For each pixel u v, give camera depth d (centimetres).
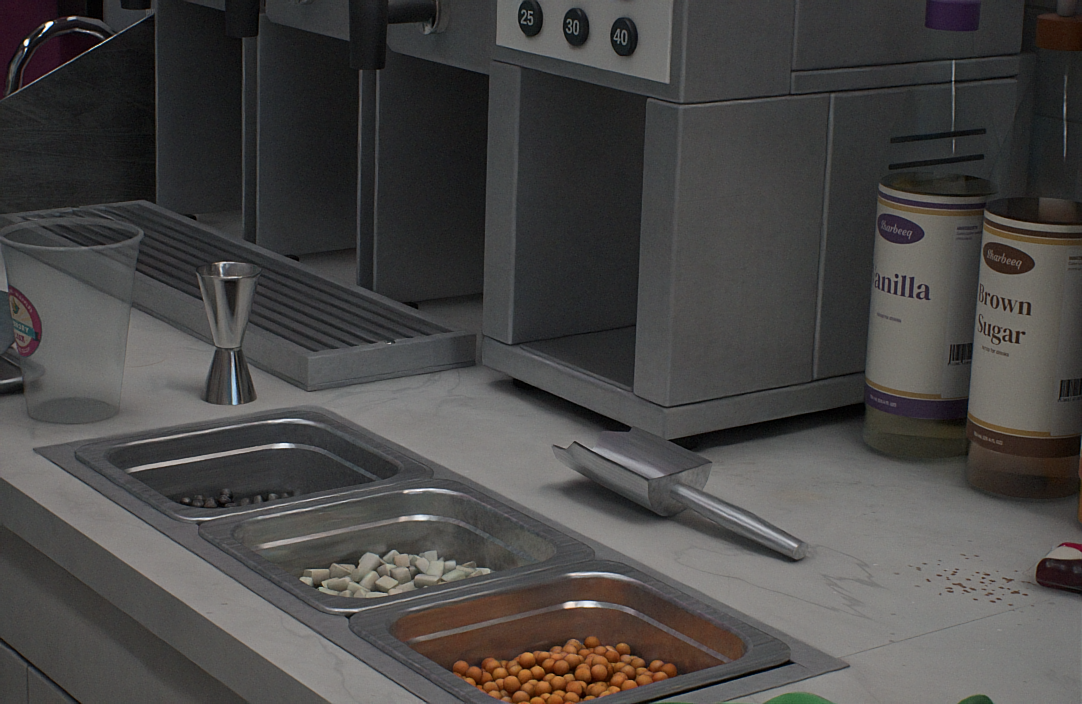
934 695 112.3
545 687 117.3
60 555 133.5
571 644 124.1
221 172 211.6
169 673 128.3
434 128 179.4
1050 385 138.5
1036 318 137.6
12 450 144.4
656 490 134.5
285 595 121.9
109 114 209.2
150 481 146.4
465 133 181.2
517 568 126.1
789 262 149.3
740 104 143.8
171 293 174.7
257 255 189.3
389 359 162.5
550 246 159.4
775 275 148.8
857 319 154.1
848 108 149.3
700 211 143.9
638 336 147.3
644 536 133.1
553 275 160.1
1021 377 138.7
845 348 154.1
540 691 117.3
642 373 147.4
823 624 120.8
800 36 145.5
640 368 147.5
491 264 159.8
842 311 153.1
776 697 102.5
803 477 144.5
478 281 185.2
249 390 156.3
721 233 145.3
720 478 143.8
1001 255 138.1
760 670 119.3
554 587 125.1
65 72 205.7
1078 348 138.4
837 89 148.4
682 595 123.0
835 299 152.5
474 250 184.3
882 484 143.7
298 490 151.5
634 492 135.0
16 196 205.7
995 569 129.6
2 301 161.1
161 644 128.7
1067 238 136.2
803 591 125.4
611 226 162.1
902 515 138.1
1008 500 141.4
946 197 143.2
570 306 161.6
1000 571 129.3
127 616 132.0
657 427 146.8
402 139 177.9
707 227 144.5
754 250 147.3
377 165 177.1
